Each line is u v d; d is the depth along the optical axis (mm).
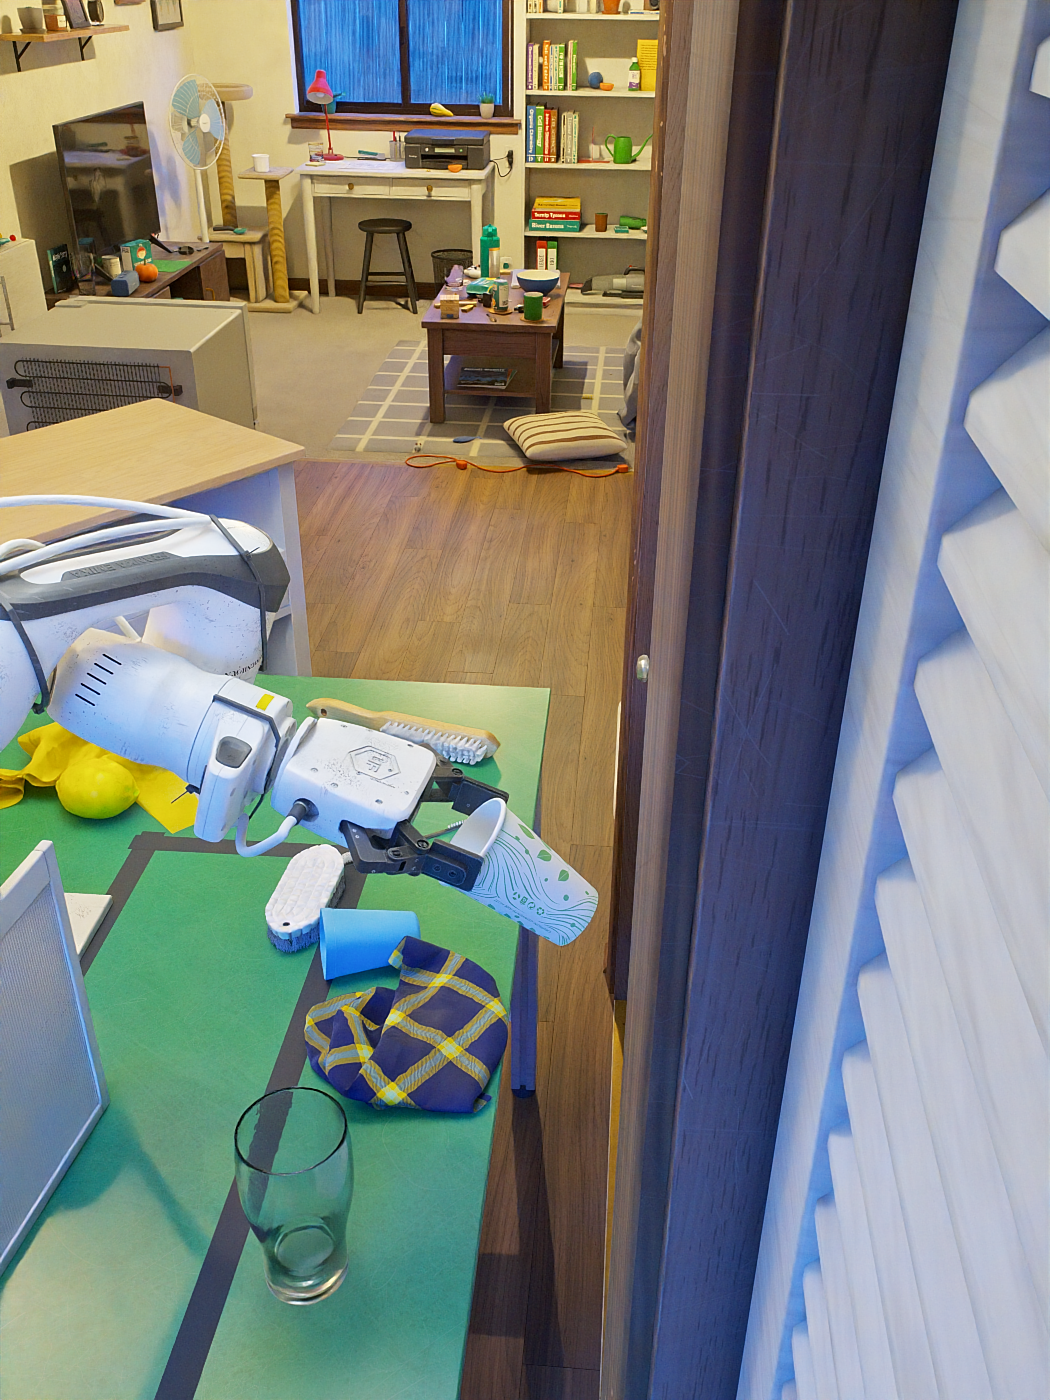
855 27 247
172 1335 976
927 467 241
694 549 322
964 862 231
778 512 298
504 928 1386
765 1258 405
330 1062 1174
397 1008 1248
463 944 1363
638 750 2128
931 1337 219
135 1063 1212
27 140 5057
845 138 257
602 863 2782
